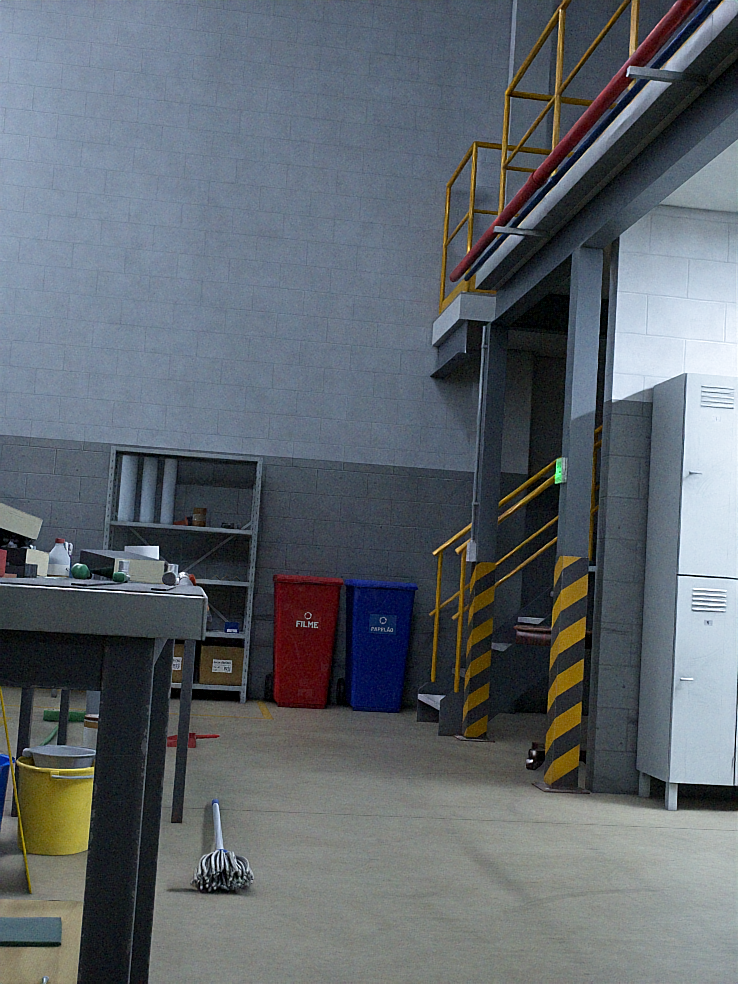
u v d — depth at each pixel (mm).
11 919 2309
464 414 9613
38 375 9191
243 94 9558
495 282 7487
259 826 4365
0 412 9134
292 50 9636
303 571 9354
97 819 1203
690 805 5472
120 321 9302
